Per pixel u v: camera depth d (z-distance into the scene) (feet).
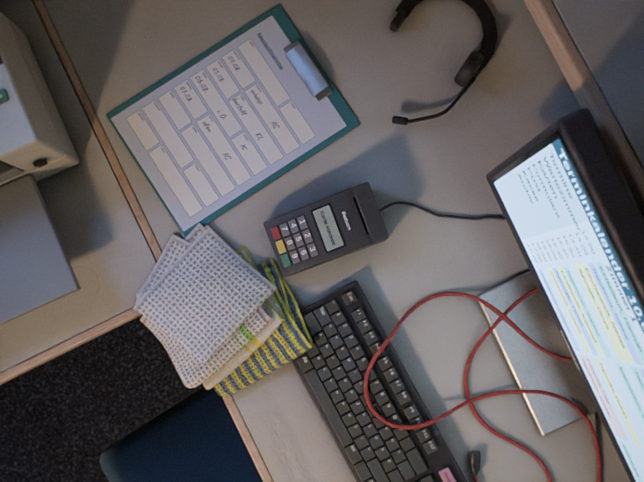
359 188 3.561
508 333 3.657
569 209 2.615
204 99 3.788
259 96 3.788
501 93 3.794
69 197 3.763
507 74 3.802
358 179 3.763
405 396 3.590
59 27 3.833
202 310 3.599
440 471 3.563
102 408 6.075
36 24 3.834
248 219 3.750
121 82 3.808
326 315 3.634
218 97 3.788
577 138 2.386
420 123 3.784
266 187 3.762
